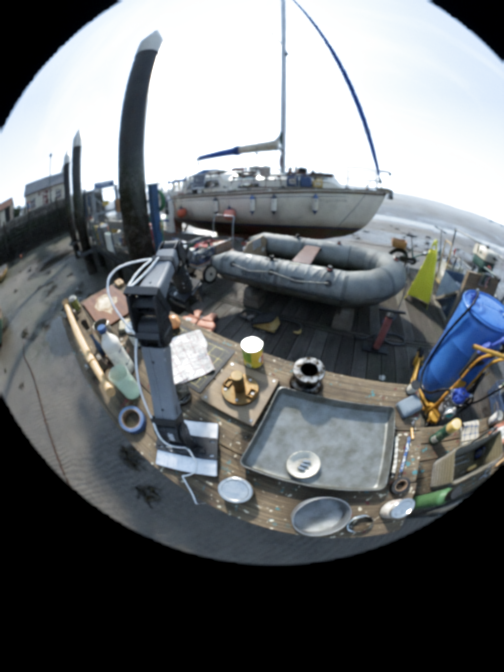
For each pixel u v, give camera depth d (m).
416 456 0.229
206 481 0.232
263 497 0.205
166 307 0.375
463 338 0.709
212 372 0.613
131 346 0.658
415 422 0.351
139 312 0.335
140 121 1.600
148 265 2.362
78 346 0.541
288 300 2.454
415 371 1.148
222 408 0.467
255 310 2.216
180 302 0.599
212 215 5.468
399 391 0.490
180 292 0.596
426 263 2.040
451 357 0.770
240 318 2.105
